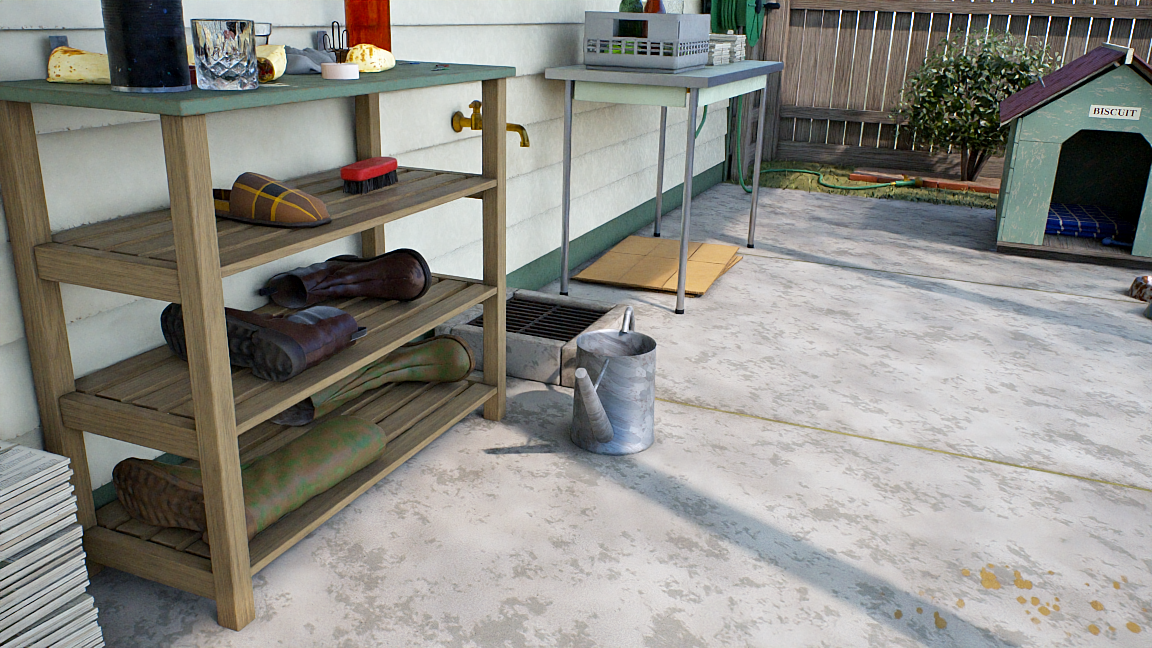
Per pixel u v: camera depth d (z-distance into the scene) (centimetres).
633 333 213.4
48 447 149.1
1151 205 362.4
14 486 120.2
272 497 153.8
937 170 584.3
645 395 203.5
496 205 203.2
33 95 125.9
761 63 352.5
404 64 194.2
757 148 374.7
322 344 158.0
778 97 600.9
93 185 151.9
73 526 129.5
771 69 348.2
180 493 151.2
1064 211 414.8
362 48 168.4
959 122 532.4
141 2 120.8
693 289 319.3
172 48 124.8
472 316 260.0
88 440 158.9
